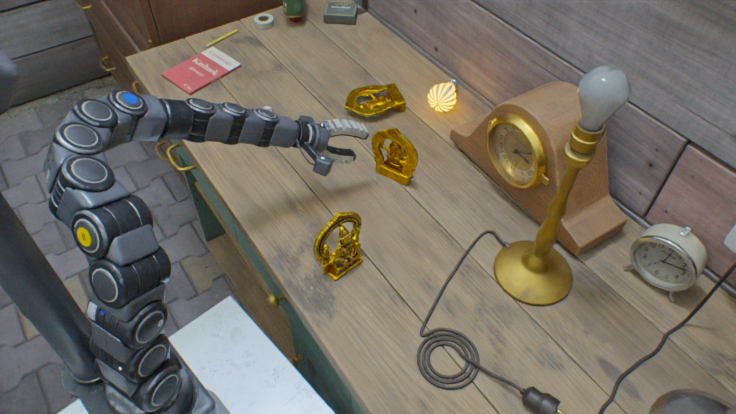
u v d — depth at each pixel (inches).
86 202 24.06
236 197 43.01
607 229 39.09
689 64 33.51
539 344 35.19
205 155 45.96
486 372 33.57
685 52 33.41
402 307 36.84
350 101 48.98
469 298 37.31
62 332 28.24
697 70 33.27
